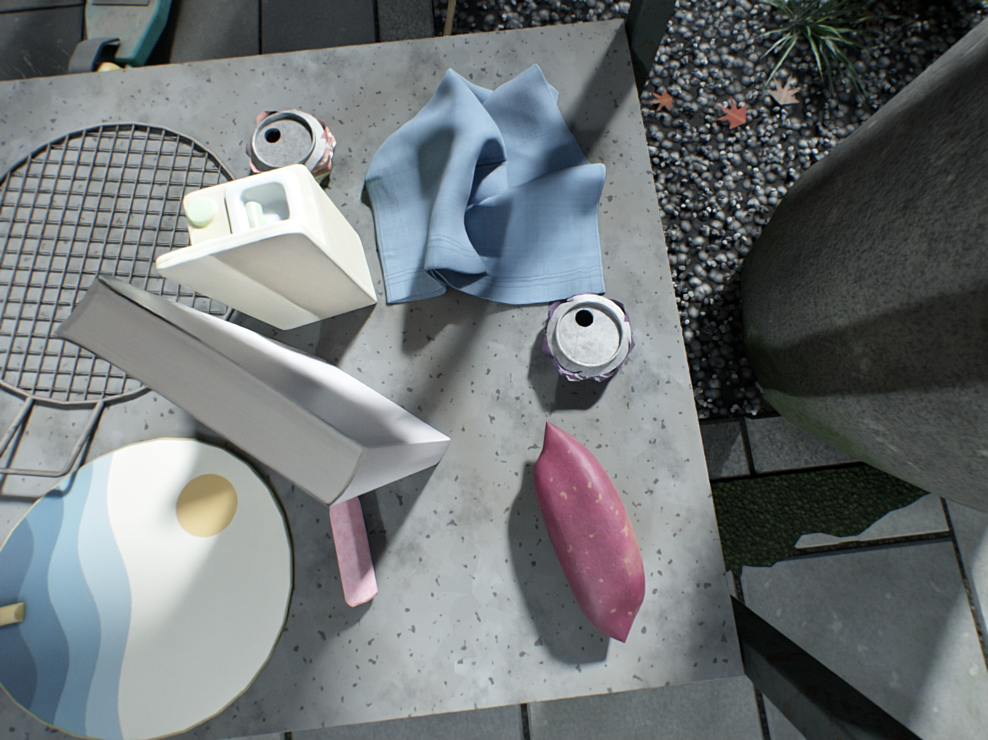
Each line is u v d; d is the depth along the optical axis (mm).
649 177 368
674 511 320
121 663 300
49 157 374
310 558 316
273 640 303
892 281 319
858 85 651
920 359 319
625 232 359
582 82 385
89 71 553
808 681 250
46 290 353
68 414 335
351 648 305
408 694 300
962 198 265
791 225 467
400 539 318
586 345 319
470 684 301
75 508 318
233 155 374
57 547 313
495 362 341
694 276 601
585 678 301
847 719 217
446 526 319
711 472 550
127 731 292
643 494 322
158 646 302
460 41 393
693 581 312
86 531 315
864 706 225
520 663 303
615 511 271
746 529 536
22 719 298
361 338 345
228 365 150
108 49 593
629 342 320
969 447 322
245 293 268
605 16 678
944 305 290
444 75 349
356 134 377
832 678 251
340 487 142
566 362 317
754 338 533
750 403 570
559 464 287
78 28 674
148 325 153
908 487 544
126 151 371
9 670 298
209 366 150
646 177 368
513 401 335
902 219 305
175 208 365
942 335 298
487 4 682
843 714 221
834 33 624
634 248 357
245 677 299
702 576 312
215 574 311
